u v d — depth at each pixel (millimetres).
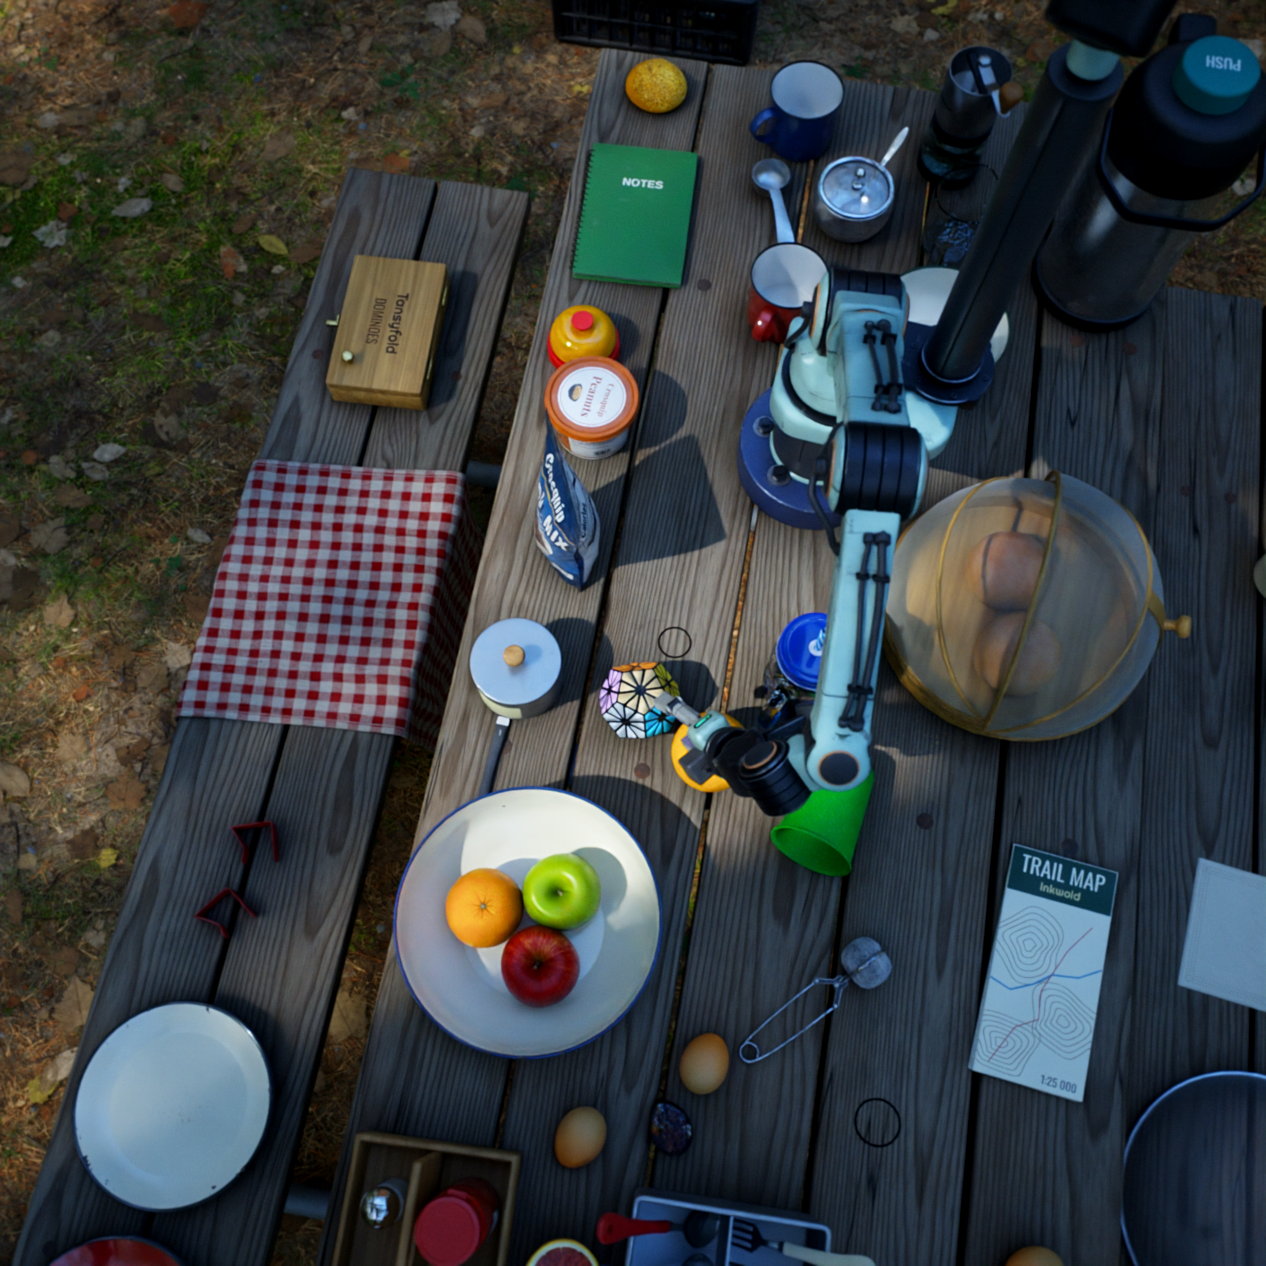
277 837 1587
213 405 2286
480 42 2556
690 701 1318
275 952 1541
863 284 1097
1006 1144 1174
